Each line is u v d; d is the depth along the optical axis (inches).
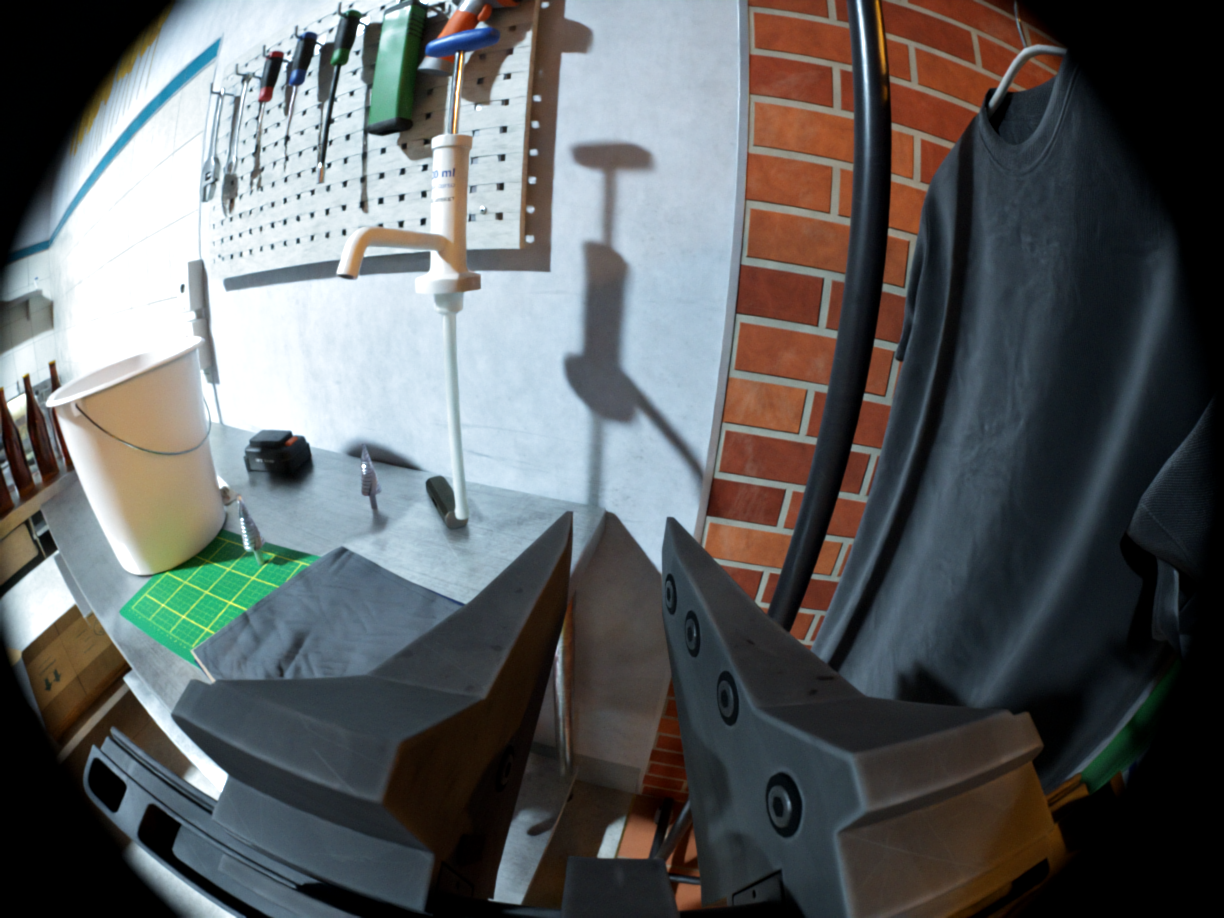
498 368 25.04
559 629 3.68
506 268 22.65
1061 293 5.99
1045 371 6.89
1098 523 4.73
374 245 13.01
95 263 35.97
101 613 12.55
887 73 6.83
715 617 2.74
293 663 13.99
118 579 14.98
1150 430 3.51
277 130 20.74
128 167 27.14
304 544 20.91
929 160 14.70
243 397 32.62
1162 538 2.88
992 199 8.58
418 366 26.37
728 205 18.69
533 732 3.14
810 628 26.39
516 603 2.79
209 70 20.34
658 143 18.25
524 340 24.00
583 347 23.32
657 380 23.00
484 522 24.23
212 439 31.43
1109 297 4.57
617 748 36.88
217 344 31.38
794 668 2.26
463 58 13.59
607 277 21.57
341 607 17.23
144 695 11.92
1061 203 5.29
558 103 18.40
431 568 20.51
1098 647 4.39
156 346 19.19
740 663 2.33
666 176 18.85
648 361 22.73
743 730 2.09
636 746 36.03
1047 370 6.81
